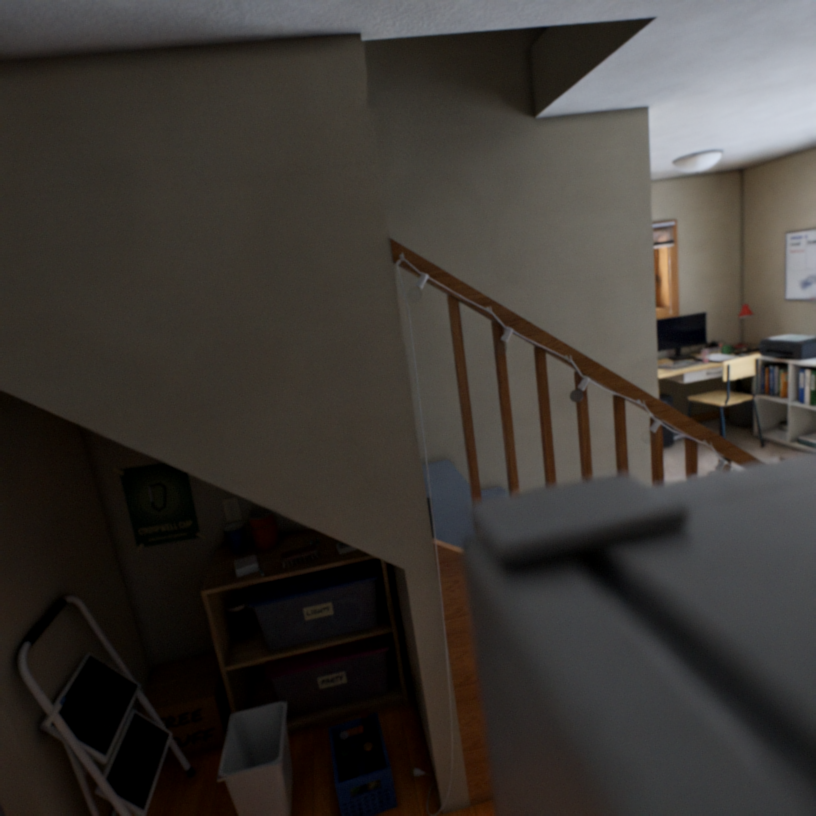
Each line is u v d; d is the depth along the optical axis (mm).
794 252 4650
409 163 2257
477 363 2484
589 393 2612
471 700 1774
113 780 1759
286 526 2483
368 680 2395
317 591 2166
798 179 4506
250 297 1403
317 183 1375
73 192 1286
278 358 1446
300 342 1448
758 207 4947
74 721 1708
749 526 261
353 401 1505
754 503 283
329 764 2108
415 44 2170
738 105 2602
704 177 5005
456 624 1706
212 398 1437
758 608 203
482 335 2461
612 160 2403
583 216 2431
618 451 1699
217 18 1165
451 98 2234
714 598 212
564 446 2646
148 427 1424
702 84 2170
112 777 1765
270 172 1351
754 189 4956
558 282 2473
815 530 249
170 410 1425
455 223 2339
